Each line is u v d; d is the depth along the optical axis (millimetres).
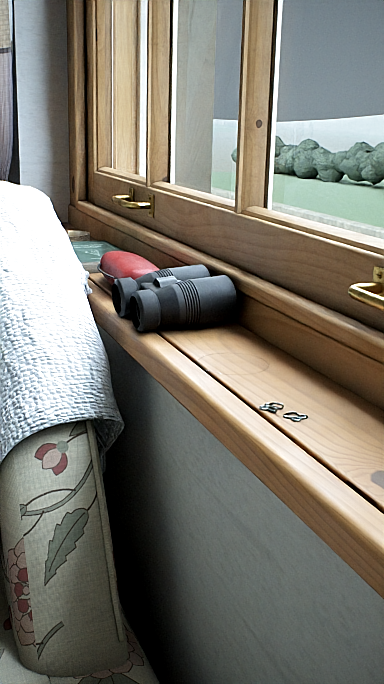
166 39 1073
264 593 606
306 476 480
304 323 685
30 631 732
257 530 609
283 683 588
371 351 592
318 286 702
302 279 727
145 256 1102
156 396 817
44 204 980
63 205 1529
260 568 610
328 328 647
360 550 417
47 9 1420
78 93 1381
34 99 1454
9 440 755
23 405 761
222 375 661
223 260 893
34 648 726
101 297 926
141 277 839
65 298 833
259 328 781
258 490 601
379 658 462
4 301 808
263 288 755
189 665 789
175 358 704
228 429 570
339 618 502
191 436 729
